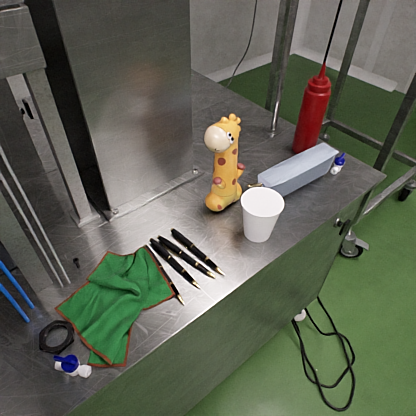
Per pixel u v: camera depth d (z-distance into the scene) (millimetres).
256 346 992
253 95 2420
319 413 1030
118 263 594
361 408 1040
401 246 1479
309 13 2738
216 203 663
